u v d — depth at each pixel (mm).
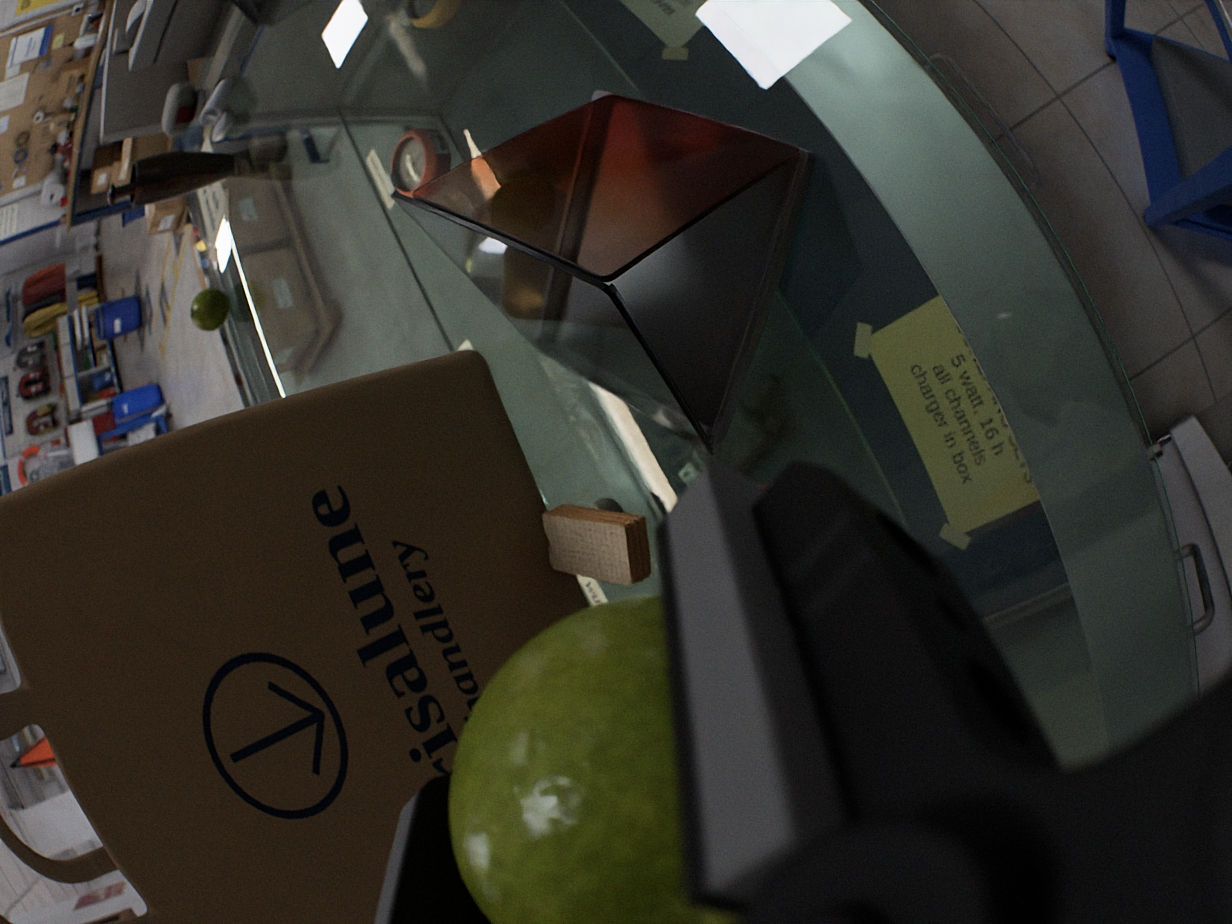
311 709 230
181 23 511
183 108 518
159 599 200
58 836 3057
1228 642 289
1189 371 705
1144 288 736
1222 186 237
